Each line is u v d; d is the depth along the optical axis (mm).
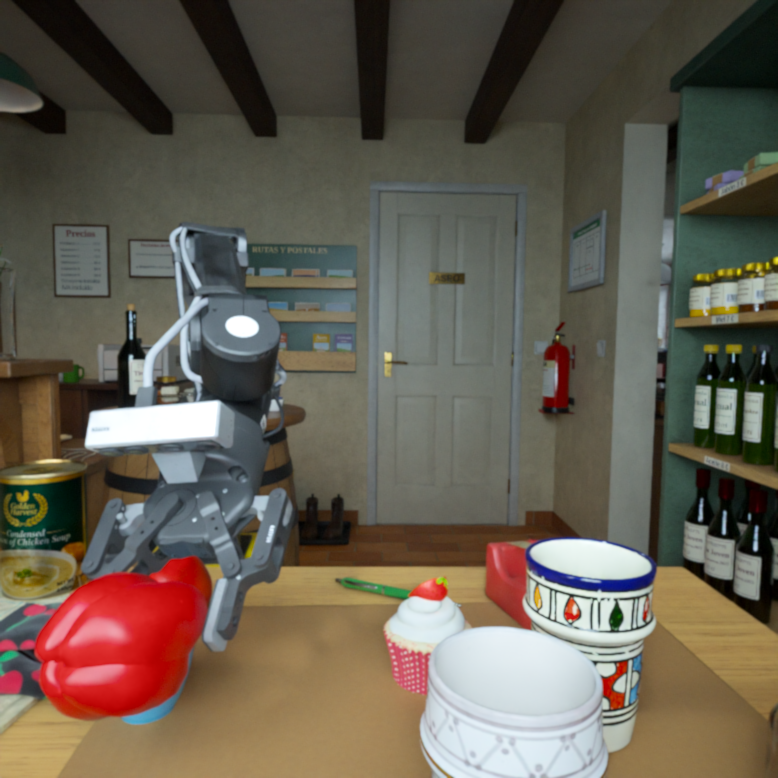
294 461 3582
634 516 2796
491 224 3519
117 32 2534
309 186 3463
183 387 3149
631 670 360
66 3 2229
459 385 3580
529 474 3634
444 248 3515
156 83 3026
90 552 394
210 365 434
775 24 1232
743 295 1309
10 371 1294
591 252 3017
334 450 3584
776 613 1362
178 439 360
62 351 3491
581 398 3180
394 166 3469
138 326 3492
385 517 3627
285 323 3503
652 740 378
